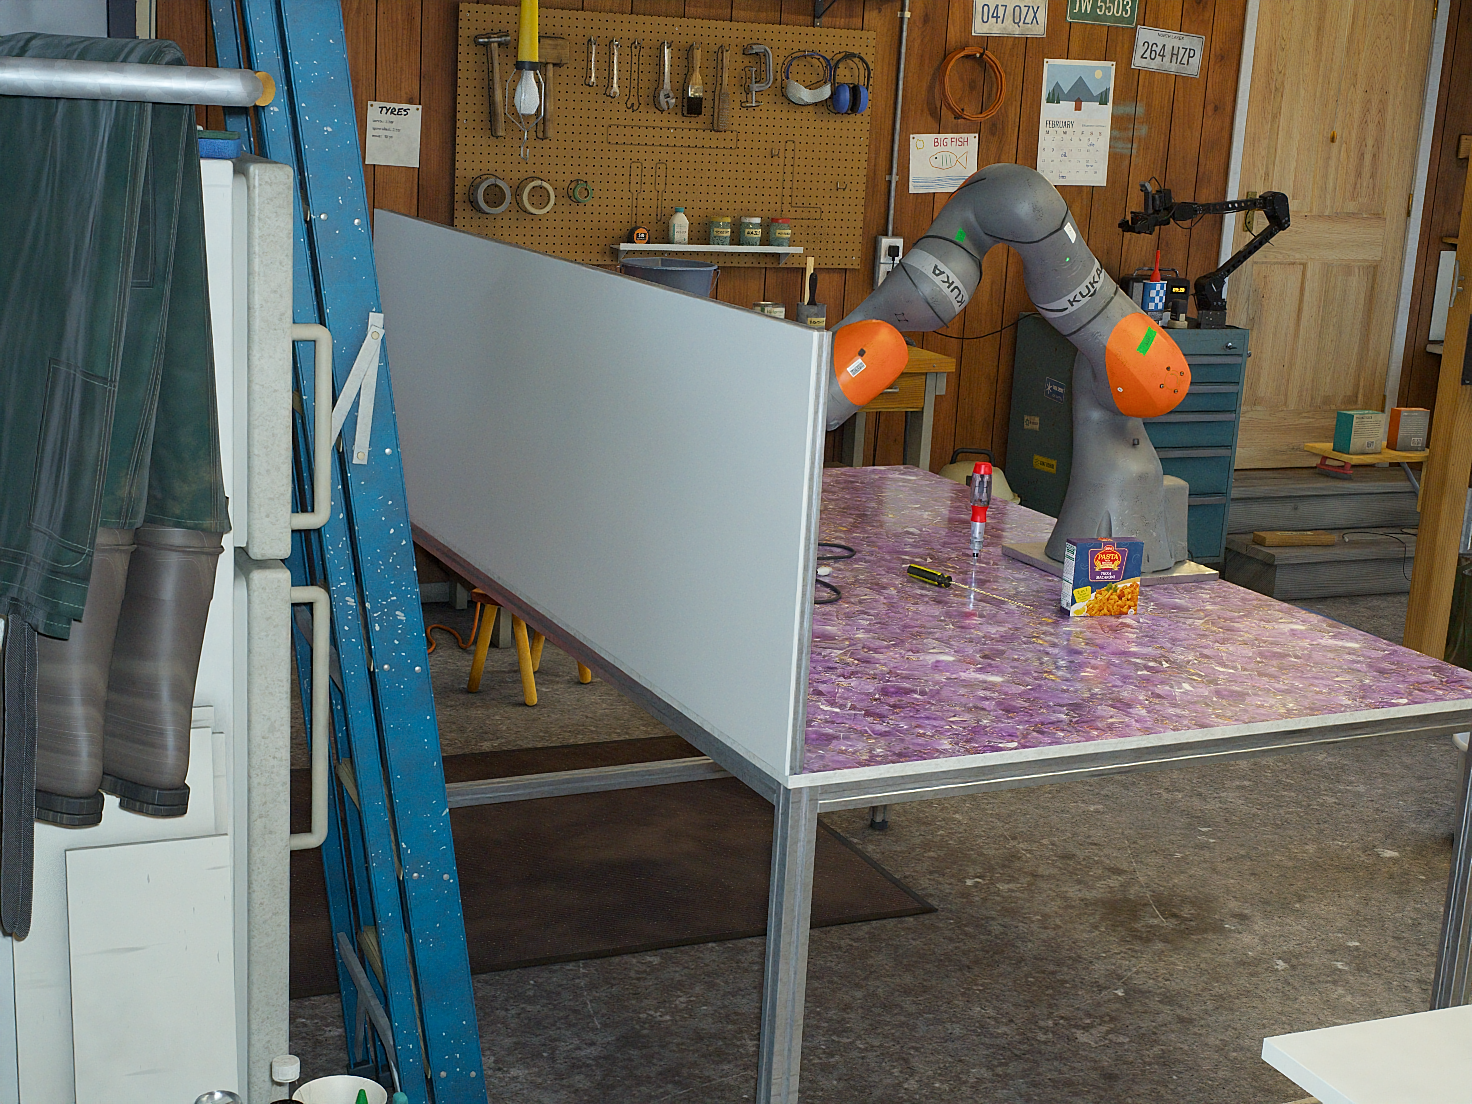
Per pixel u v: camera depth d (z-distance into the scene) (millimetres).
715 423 2707
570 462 3182
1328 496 7799
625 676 3071
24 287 2056
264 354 2563
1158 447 7185
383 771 3324
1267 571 7429
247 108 2981
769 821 4904
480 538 3586
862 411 6577
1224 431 7284
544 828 4776
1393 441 5912
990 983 4094
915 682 3022
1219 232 7656
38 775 2176
